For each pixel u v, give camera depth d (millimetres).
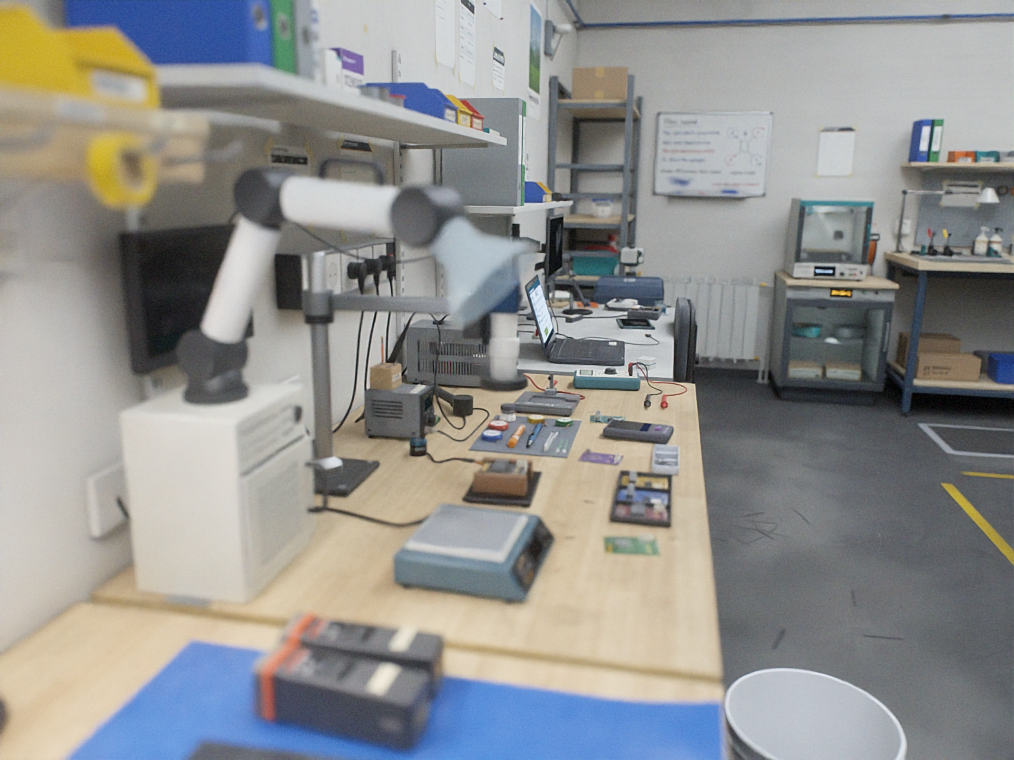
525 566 1054
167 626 959
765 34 5056
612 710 814
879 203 5143
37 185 775
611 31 5236
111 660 890
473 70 2766
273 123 1435
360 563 1126
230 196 1311
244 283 981
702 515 1308
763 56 5087
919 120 4822
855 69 4998
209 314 1005
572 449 1628
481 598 1035
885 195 5125
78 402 1000
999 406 4944
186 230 1113
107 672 868
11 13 654
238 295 987
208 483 982
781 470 3760
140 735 767
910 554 2908
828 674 2180
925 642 2342
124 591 1040
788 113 5132
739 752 1402
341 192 894
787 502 3376
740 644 2317
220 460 971
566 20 4818
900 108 4996
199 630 952
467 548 1049
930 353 4796
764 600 2568
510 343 1323
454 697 831
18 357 903
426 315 2409
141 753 743
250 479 985
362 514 1293
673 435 1730
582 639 945
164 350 1077
